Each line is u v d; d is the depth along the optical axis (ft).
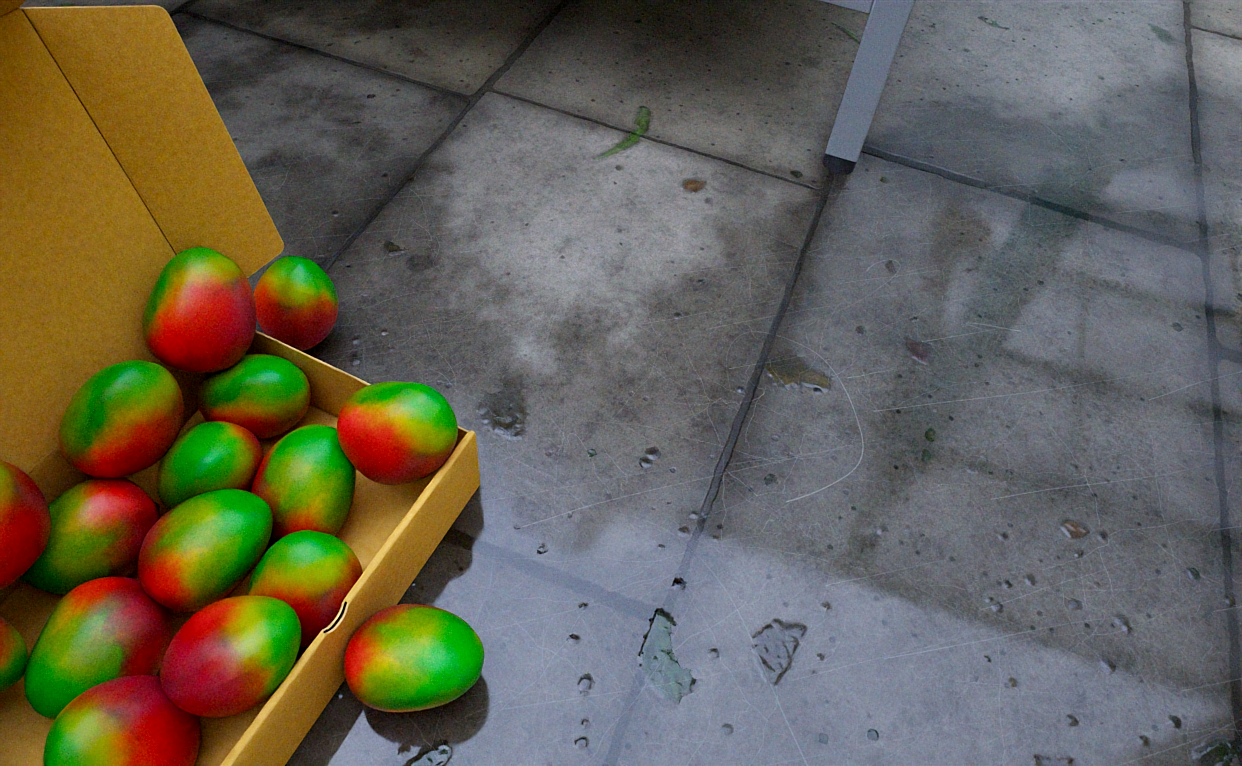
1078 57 3.782
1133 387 2.595
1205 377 2.647
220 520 1.767
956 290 2.788
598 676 1.923
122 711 1.547
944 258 2.879
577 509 2.178
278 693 1.607
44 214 1.727
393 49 3.362
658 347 2.530
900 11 2.606
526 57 3.402
